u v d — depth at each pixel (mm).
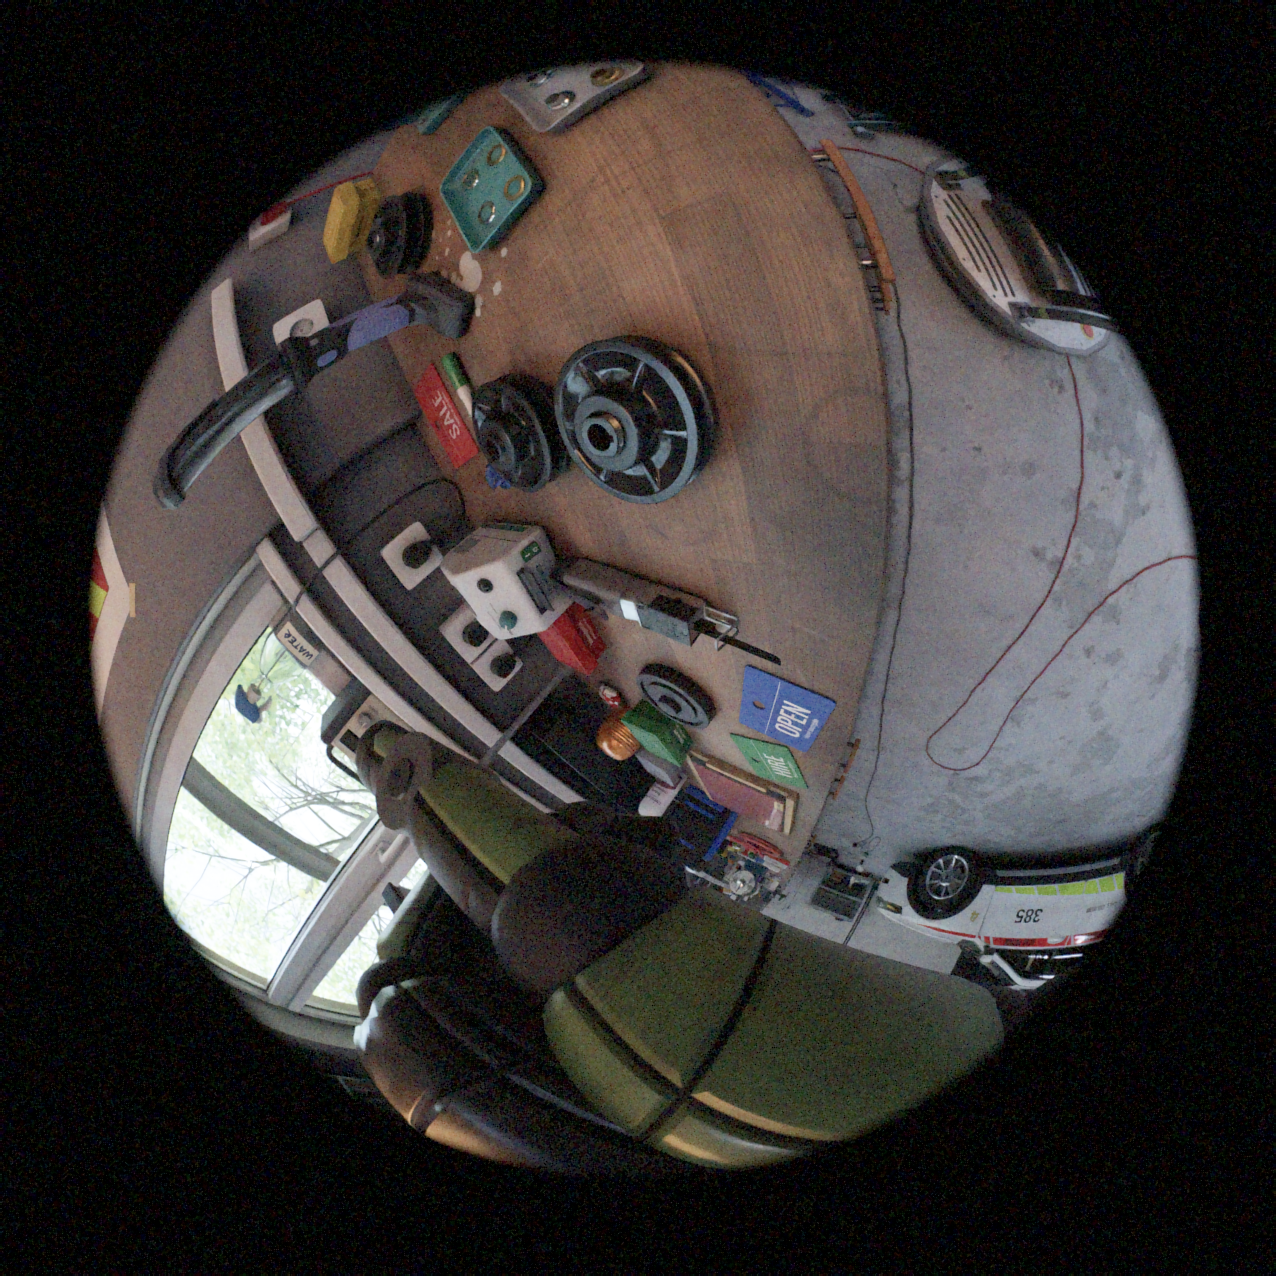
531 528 416
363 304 240
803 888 4575
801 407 158
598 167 74
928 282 345
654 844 67
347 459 337
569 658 548
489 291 189
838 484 178
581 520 366
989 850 1577
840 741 359
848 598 229
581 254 139
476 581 398
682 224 101
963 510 733
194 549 153
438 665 577
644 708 640
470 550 436
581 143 54
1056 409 288
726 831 872
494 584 401
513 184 88
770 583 270
